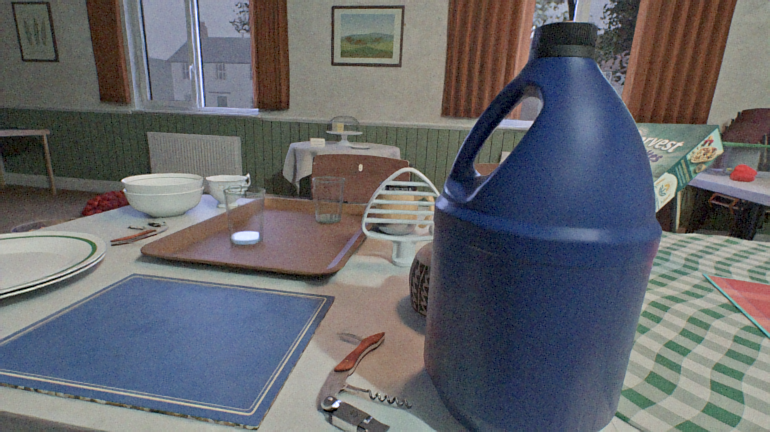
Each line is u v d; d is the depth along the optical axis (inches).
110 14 145.02
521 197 8.85
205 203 38.18
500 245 9.04
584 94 9.00
